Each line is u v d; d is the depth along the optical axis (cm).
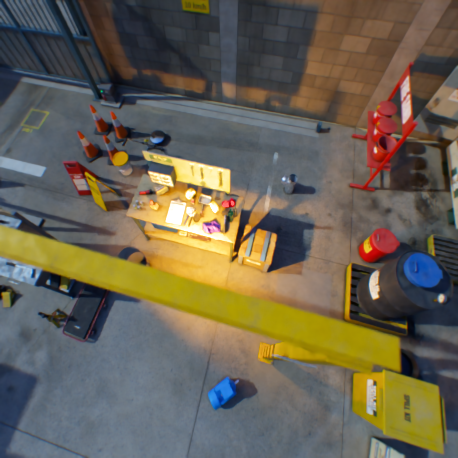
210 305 91.4
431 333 333.2
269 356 262.8
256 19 367.0
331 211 406.1
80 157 464.6
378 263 371.3
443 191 413.4
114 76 521.9
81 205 425.3
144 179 343.8
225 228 308.7
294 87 438.2
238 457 290.2
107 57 488.2
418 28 326.6
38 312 360.0
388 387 240.4
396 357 83.2
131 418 307.9
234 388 303.6
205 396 314.2
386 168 371.7
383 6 317.8
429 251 371.2
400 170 431.6
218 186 315.1
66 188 439.4
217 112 496.1
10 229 105.9
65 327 341.5
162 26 411.2
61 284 360.4
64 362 334.1
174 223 316.5
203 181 314.7
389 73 379.8
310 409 305.5
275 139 466.0
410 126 309.4
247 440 295.9
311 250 382.2
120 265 98.3
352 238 387.4
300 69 410.0
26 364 334.6
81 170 416.0
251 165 445.5
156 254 387.7
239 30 385.5
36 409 314.7
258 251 340.1
